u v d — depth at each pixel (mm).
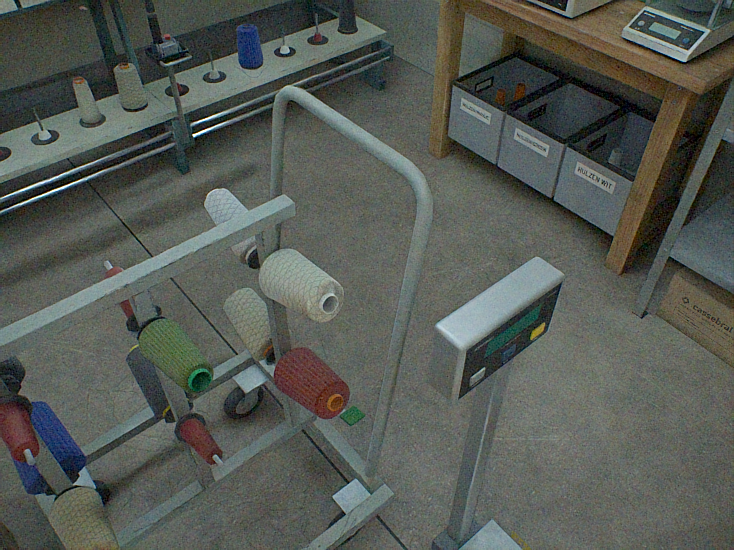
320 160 2830
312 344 2103
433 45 3261
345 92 3245
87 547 1085
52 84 2863
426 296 2256
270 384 1992
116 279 1035
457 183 2716
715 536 1661
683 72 1753
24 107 2840
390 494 1539
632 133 2481
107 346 2095
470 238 2471
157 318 1109
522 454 1825
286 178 2737
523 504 1721
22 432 939
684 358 2067
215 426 1886
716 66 1776
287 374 1367
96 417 1907
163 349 1033
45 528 1672
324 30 3063
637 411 1926
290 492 1743
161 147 2557
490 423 1222
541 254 2409
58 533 1145
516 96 2736
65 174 2352
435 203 2621
